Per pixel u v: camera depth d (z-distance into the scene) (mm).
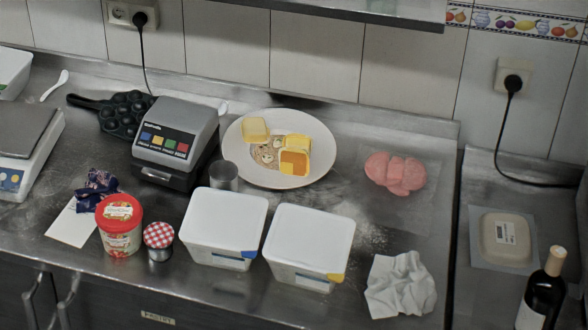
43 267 1909
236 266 1820
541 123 2077
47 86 2442
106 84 2436
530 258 1912
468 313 1811
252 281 1817
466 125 2158
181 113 2100
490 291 1856
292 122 2199
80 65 2469
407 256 1835
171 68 2394
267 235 1795
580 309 1805
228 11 2207
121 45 2409
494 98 2082
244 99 2326
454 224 2370
